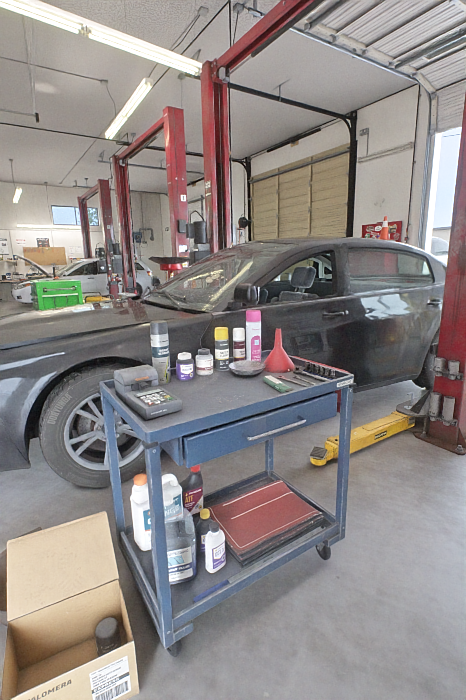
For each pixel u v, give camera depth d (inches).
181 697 42.15
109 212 423.76
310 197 352.49
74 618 47.25
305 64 228.99
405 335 115.05
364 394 134.79
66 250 584.91
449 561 60.07
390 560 60.54
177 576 48.36
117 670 40.66
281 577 57.79
